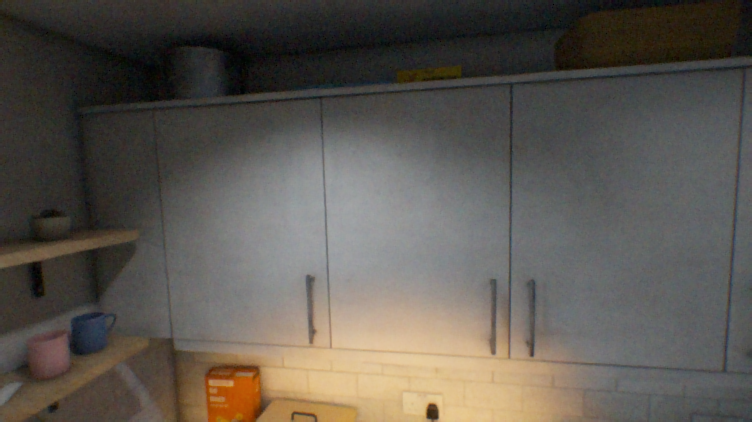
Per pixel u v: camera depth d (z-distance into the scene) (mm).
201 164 1100
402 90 963
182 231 1135
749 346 882
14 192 987
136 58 1340
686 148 865
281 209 1068
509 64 1214
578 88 895
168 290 1171
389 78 1289
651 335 920
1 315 955
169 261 1154
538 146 924
